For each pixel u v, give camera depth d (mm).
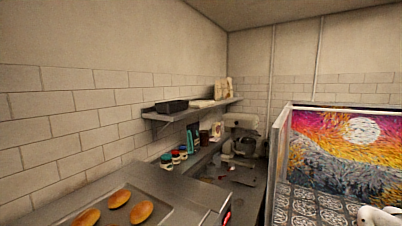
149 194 731
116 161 964
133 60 1006
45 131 676
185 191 771
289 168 1980
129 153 1038
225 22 1862
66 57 715
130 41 977
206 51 1779
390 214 810
